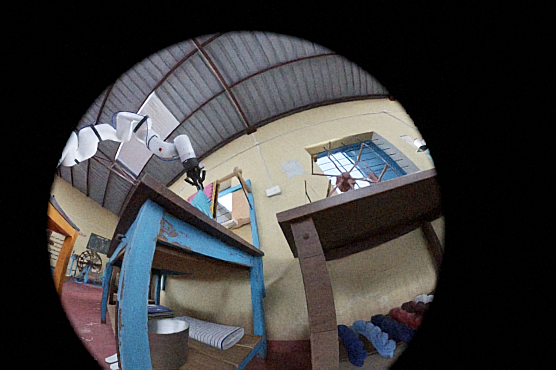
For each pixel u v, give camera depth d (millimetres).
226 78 1125
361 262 555
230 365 284
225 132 2106
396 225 423
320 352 138
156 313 606
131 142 1808
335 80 877
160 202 253
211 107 1608
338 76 788
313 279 213
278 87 1276
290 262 807
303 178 1022
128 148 1908
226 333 484
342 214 264
